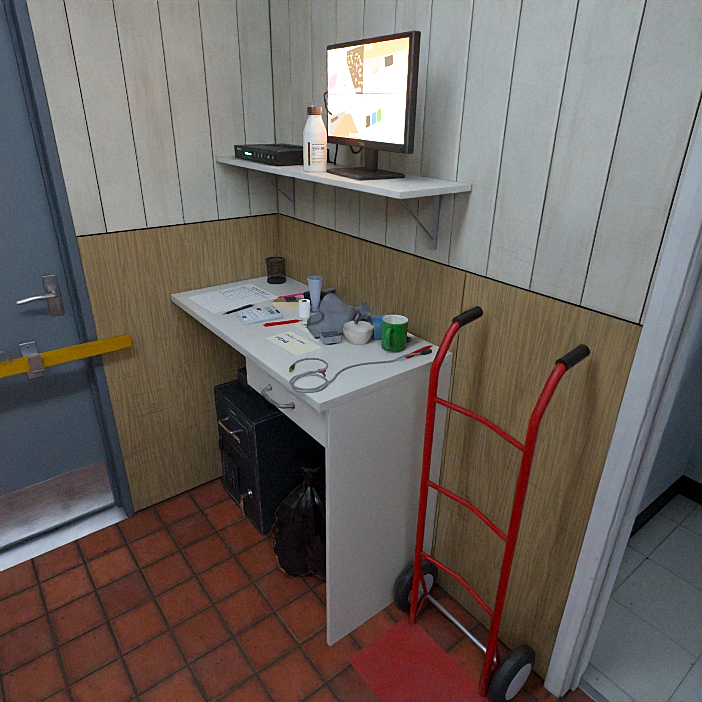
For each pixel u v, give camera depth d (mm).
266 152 1704
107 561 2041
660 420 1194
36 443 2006
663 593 1954
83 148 1686
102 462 2202
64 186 1691
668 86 975
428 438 1468
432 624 1819
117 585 1940
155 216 1900
